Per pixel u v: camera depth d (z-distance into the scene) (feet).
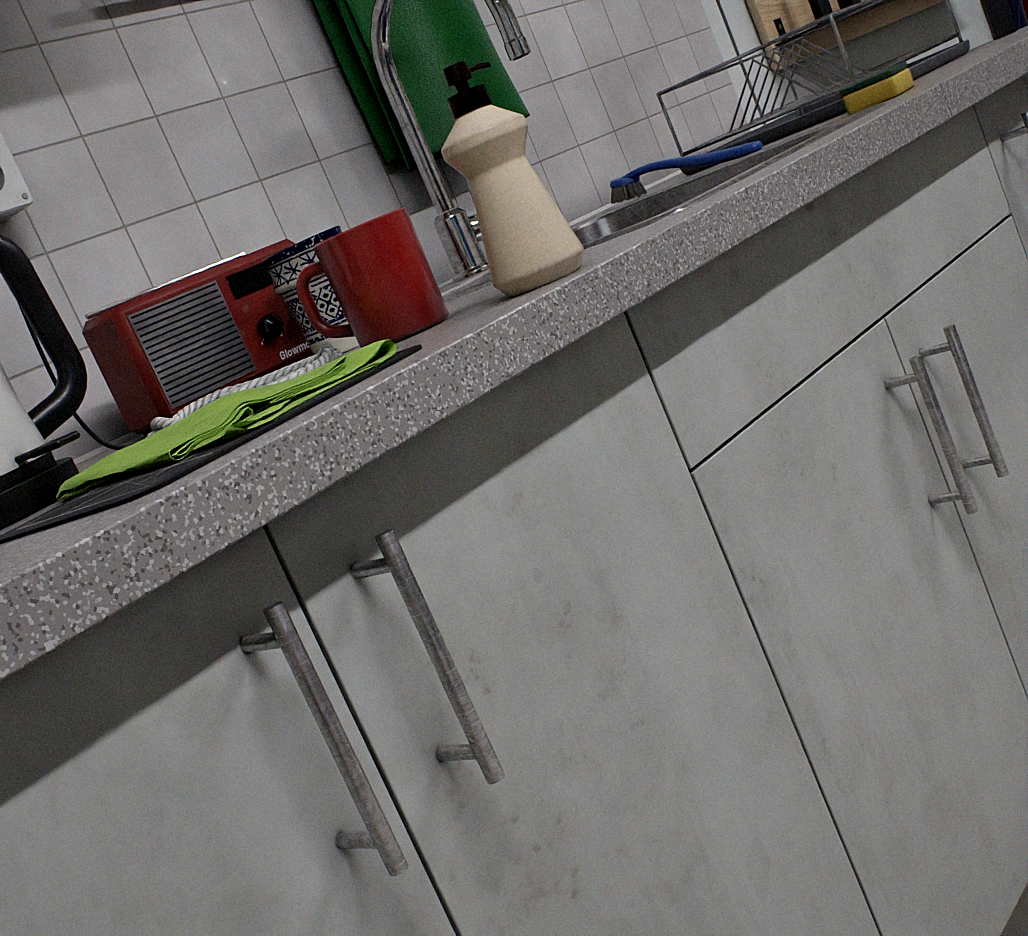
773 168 4.146
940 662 4.441
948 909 4.195
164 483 2.497
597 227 5.892
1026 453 5.216
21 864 2.183
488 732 2.960
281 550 2.658
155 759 2.384
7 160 4.305
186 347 4.204
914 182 4.951
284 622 2.455
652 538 3.489
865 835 3.941
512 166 3.378
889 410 4.506
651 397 3.594
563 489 3.279
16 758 2.209
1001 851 4.502
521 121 3.377
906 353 4.665
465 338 2.941
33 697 2.248
